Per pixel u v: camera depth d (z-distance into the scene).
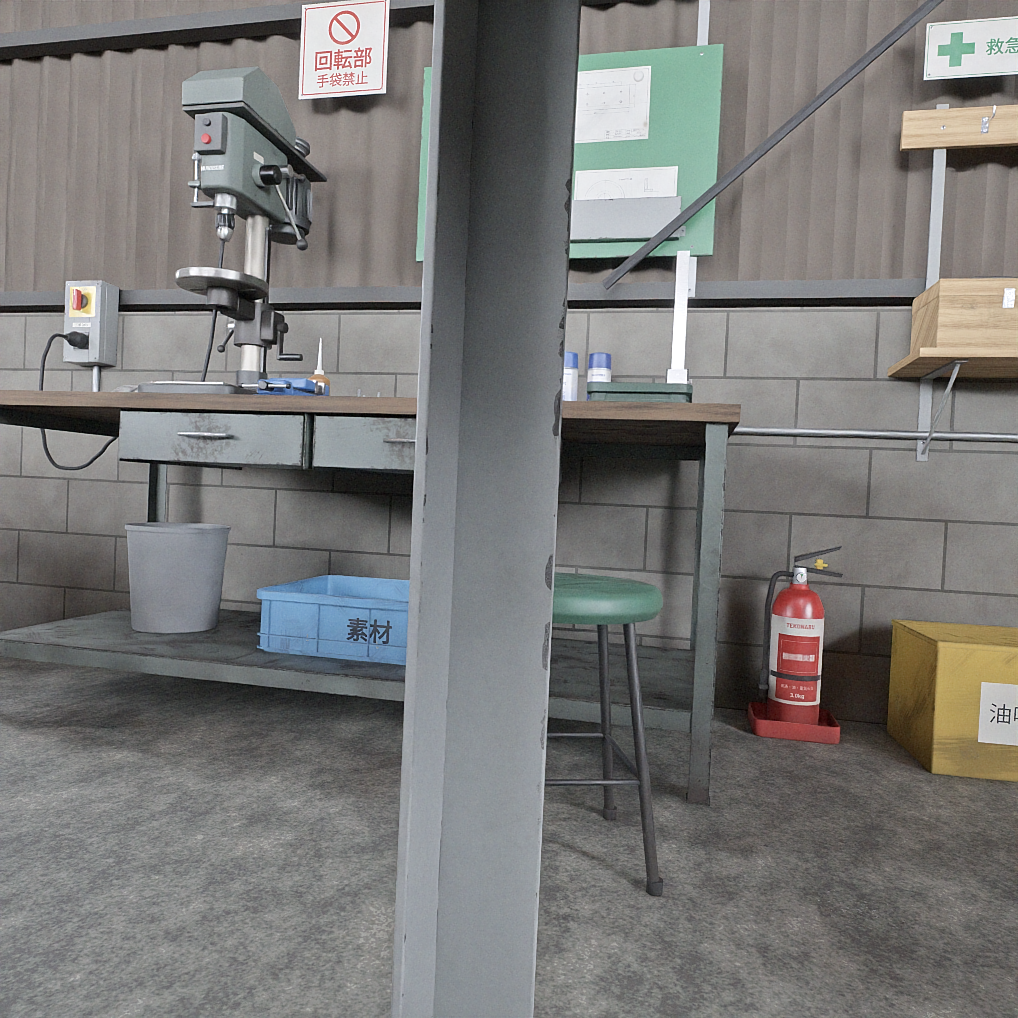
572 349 2.382
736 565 2.282
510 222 0.280
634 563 2.348
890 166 2.261
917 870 1.313
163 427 1.814
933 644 1.816
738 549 2.281
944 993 0.979
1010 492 2.122
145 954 0.983
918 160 2.269
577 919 1.111
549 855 1.305
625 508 2.352
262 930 1.048
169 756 1.687
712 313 2.289
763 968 1.014
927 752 1.827
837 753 1.921
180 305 2.720
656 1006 0.928
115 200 2.854
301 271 2.674
